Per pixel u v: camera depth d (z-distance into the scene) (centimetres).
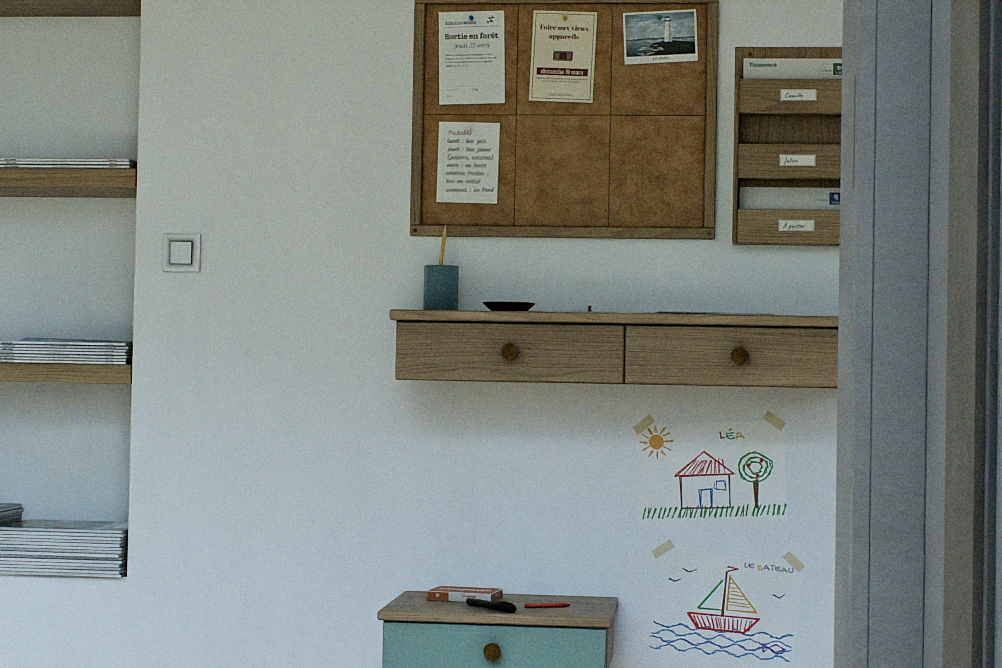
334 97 370.3
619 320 338.0
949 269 120.3
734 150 356.8
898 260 130.7
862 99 131.3
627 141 362.9
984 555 108.1
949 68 121.8
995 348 107.7
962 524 112.9
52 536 371.9
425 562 365.7
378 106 369.3
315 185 370.2
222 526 370.2
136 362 373.1
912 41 131.0
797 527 358.2
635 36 363.2
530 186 364.6
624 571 361.5
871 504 130.4
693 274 361.8
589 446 362.9
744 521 359.2
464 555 364.9
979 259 109.1
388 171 368.7
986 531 107.5
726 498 359.7
